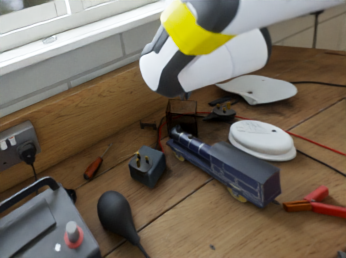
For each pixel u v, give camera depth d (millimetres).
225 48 309
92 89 650
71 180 581
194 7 207
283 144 496
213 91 796
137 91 717
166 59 292
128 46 731
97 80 673
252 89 735
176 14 233
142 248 389
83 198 523
